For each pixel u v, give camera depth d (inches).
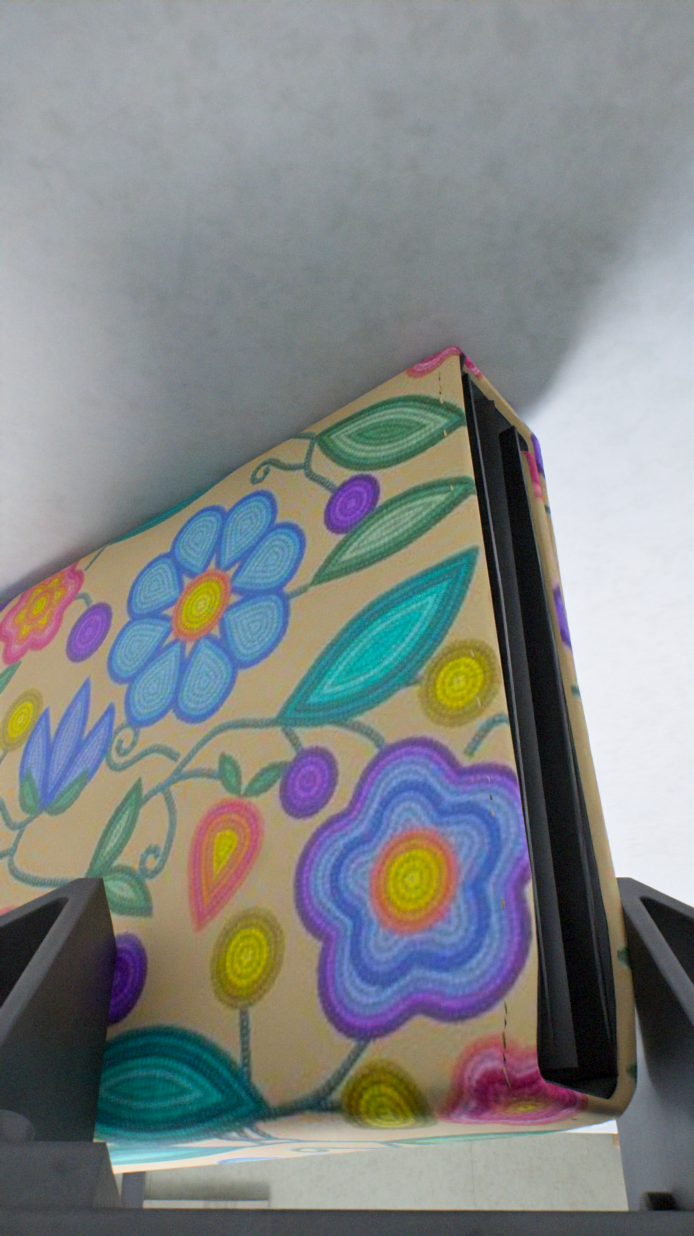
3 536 7.25
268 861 4.63
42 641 6.90
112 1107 4.55
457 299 5.52
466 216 5.09
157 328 5.69
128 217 5.10
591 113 4.65
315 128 4.71
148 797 5.39
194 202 5.03
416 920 3.98
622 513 7.03
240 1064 4.21
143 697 5.84
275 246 5.24
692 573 7.61
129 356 5.86
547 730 4.92
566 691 5.04
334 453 5.76
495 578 4.86
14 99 4.60
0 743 6.62
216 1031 4.37
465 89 4.56
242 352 5.83
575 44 4.39
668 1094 3.75
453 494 4.97
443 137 4.75
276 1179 64.08
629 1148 4.30
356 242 5.22
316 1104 3.92
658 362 5.89
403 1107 3.73
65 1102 4.10
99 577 6.82
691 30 4.34
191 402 6.16
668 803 11.18
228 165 4.87
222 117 4.67
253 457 6.56
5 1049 3.43
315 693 4.94
